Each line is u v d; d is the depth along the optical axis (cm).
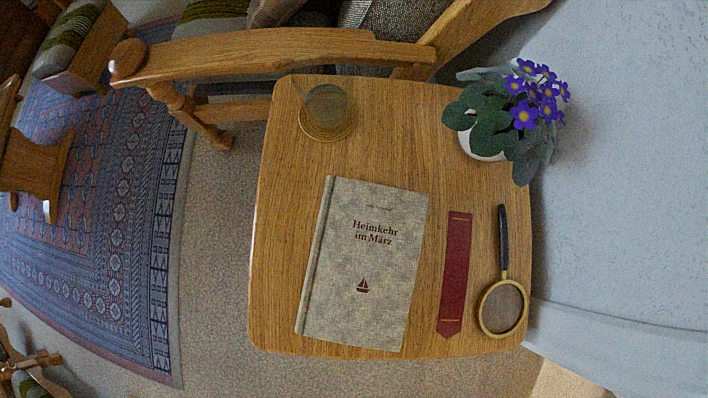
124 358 74.0
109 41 88.7
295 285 30.2
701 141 7.8
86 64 78.9
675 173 11.5
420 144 33.9
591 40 21.0
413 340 28.8
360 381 76.2
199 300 81.4
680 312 8.5
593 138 23.6
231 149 92.8
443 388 75.1
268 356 77.9
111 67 35.8
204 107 64.2
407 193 29.7
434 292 30.0
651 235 14.4
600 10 17.7
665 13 7.9
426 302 29.8
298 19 52.4
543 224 33.7
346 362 77.8
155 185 89.2
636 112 16.2
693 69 6.9
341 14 50.0
